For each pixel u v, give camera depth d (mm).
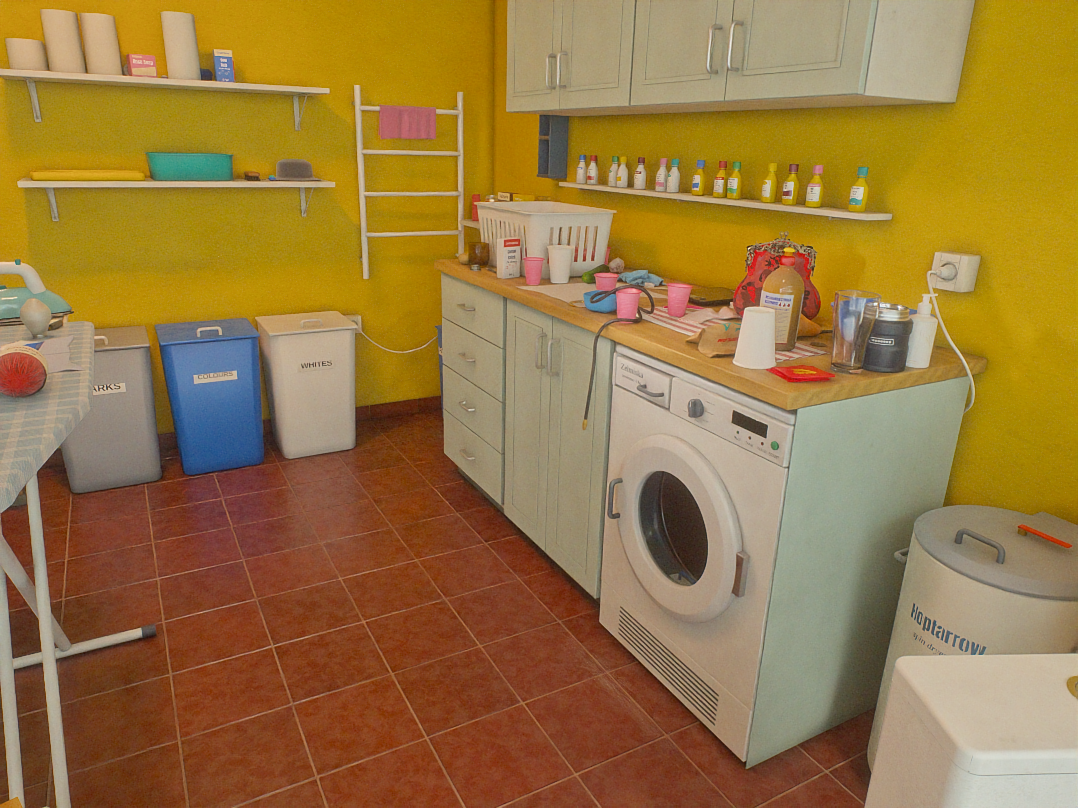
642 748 1755
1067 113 1486
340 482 3075
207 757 1694
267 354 3205
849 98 1636
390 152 3347
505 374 2544
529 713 1855
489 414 2671
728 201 2198
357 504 2893
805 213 1962
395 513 2831
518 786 1641
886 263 1880
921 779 731
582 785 1650
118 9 2809
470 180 3671
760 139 2185
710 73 1880
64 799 1398
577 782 1655
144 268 3102
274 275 3358
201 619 2178
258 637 2107
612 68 2232
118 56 2678
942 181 1726
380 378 3748
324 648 2069
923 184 1767
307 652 2051
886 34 1514
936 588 1424
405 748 1735
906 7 1518
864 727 1838
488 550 2592
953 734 684
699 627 1775
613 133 2804
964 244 1701
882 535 1691
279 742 1742
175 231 3117
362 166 3332
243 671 1971
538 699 1901
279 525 2720
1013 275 1617
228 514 2792
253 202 3228
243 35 3028
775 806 1609
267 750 1718
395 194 3413
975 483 1754
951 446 1721
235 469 3168
